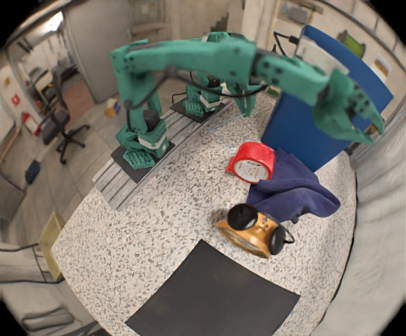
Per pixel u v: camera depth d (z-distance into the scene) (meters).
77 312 0.288
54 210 0.884
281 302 0.195
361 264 0.153
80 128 1.300
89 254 0.230
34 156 1.012
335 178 0.367
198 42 0.096
